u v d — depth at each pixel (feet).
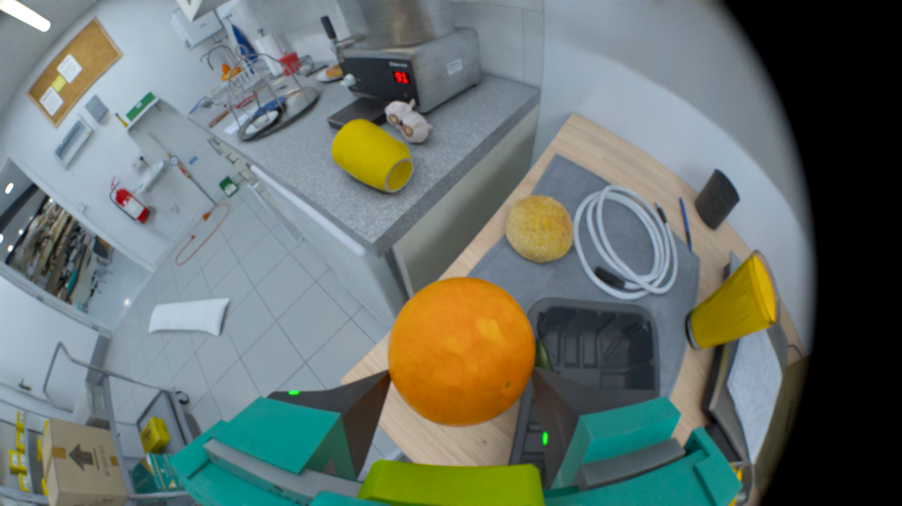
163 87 4.418
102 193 4.747
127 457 3.684
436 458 0.750
